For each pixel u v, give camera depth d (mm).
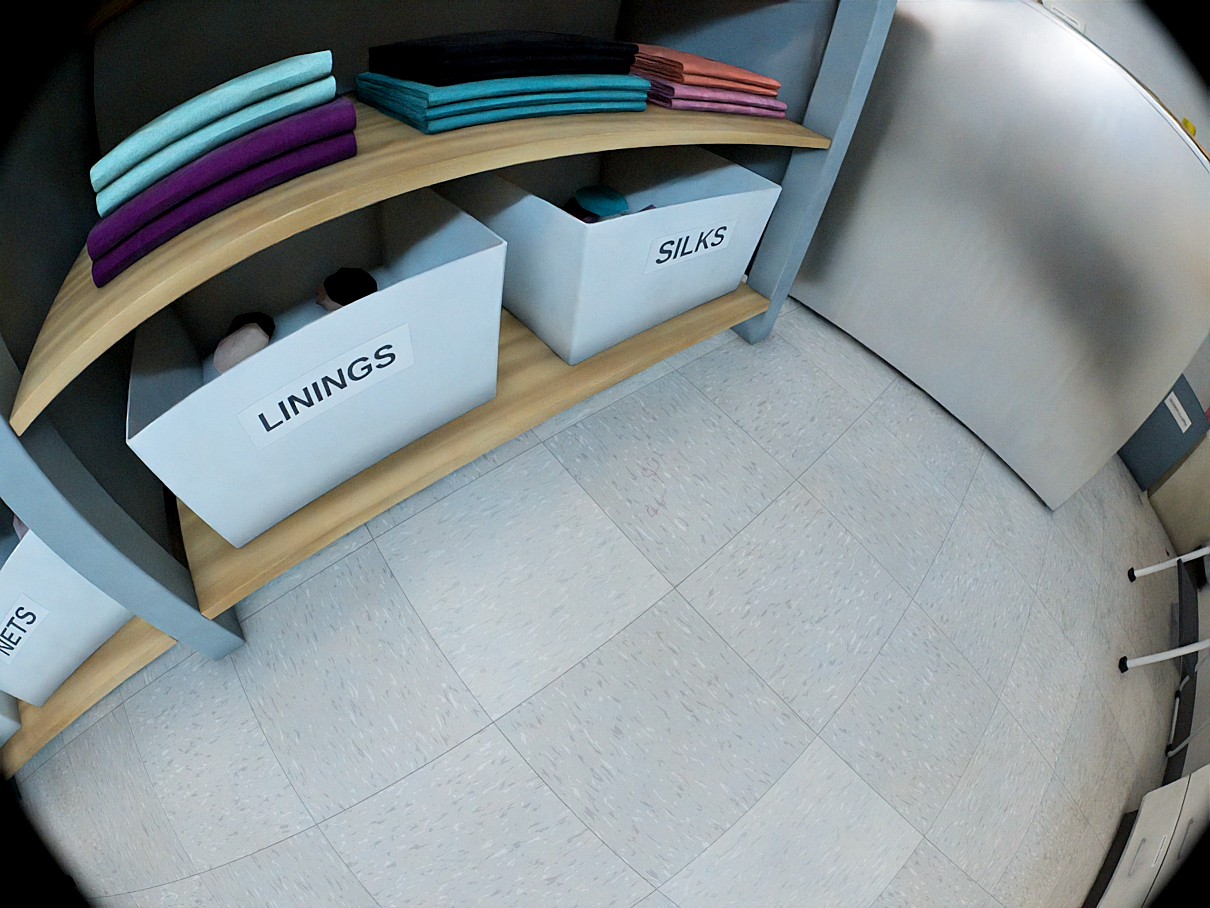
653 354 737
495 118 361
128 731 302
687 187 845
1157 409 928
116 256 173
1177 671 560
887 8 381
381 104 402
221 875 236
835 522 756
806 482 797
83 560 202
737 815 464
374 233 727
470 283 456
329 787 398
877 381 1012
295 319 676
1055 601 711
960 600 692
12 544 222
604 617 612
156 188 174
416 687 511
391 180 278
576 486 725
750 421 860
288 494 459
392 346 440
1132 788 348
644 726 530
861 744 531
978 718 552
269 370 340
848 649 622
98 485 238
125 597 266
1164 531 994
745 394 900
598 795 468
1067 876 263
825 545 726
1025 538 807
